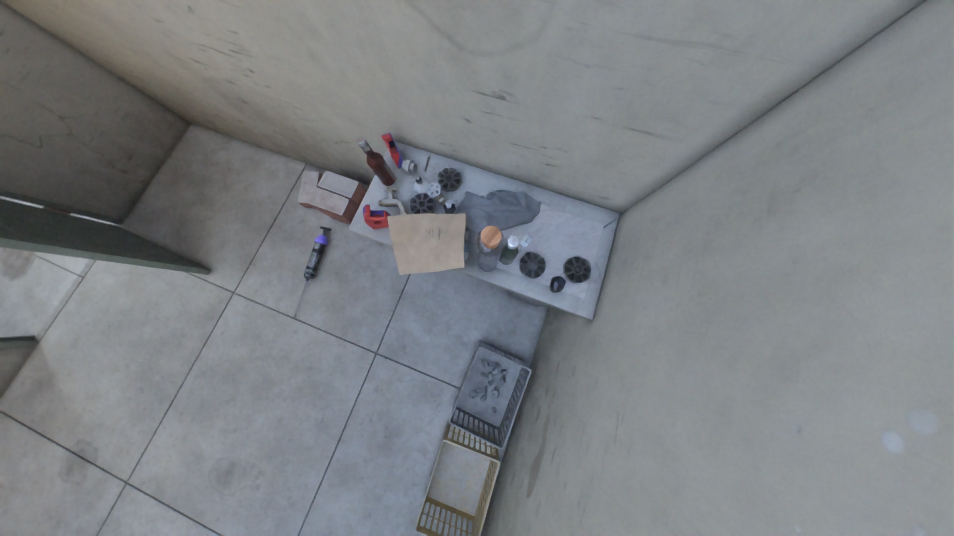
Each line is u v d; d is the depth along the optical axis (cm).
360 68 67.6
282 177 164.9
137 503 125.5
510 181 90.7
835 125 31.1
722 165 47.8
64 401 137.7
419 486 123.4
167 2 70.6
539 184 88.9
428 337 139.2
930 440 17.9
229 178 166.1
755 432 28.5
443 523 110.3
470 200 88.7
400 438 128.4
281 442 129.8
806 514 22.5
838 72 32.8
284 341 141.2
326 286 147.6
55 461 131.1
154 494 126.2
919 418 18.7
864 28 30.1
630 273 67.3
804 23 31.6
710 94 43.0
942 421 17.7
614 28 39.4
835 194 28.8
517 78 53.6
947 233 20.3
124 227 160.5
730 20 33.8
